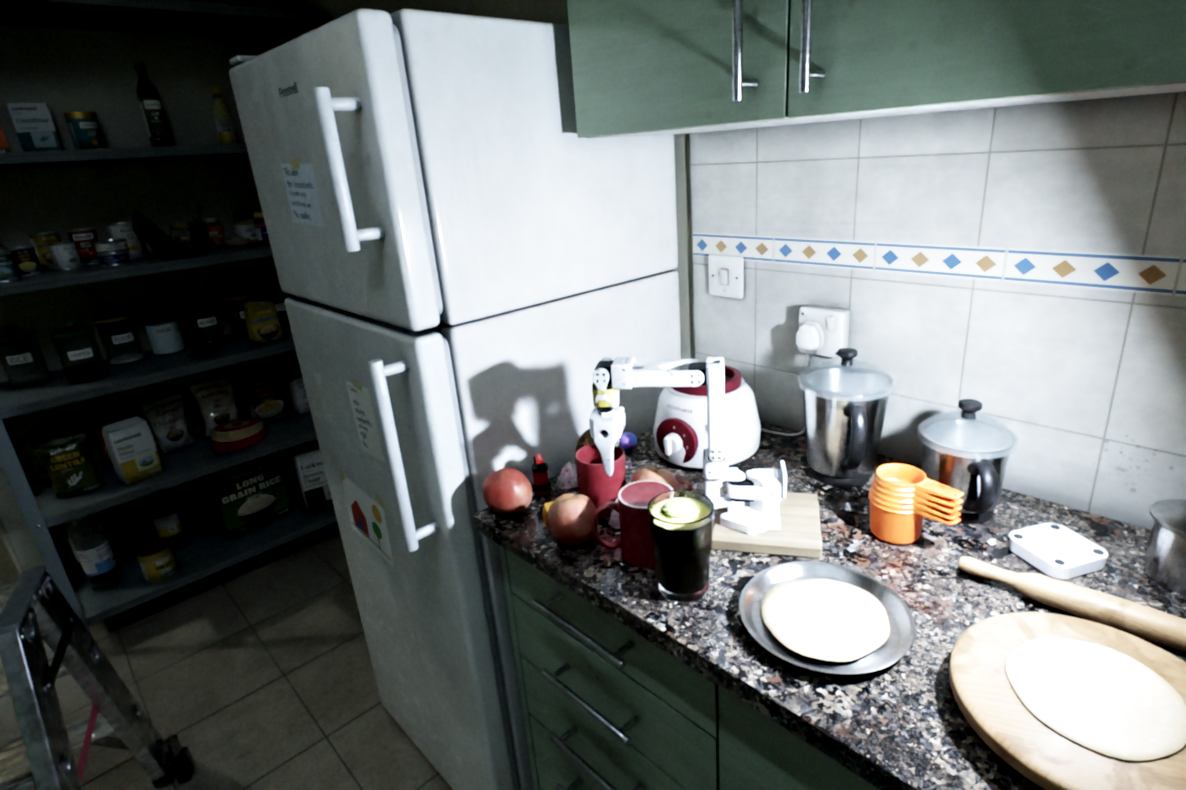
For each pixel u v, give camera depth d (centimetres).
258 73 114.6
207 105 237.7
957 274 102.1
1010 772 59.5
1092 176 86.6
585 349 125.3
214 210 245.8
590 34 100.1
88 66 213.1
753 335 133.6
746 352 136.1
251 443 241.3
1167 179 81.3
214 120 231.8
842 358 106.1
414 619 138.0
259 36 242.7
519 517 107.3
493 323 109.3
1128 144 83.0
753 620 80.2
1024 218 93.5
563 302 119.2
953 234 100.9
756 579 85.9
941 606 80.8
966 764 60.6
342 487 148.2
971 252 99.7
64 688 199.4
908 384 112.9
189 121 234.9
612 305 128.0
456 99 96.7
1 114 201.3
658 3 89.8
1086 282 90.3
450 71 95.1
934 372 109.0
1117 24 56.8
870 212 109.2
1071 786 54.3
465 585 116.4
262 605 231.5
